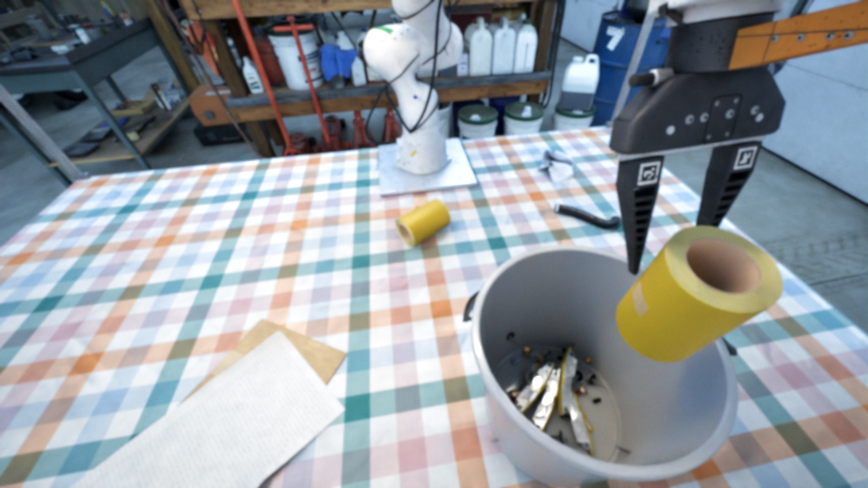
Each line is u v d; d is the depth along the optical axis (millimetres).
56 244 845
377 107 2477
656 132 232
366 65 2342
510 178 1031
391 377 584
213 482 470
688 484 466
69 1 5358
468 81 2476
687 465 278
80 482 476
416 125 886
